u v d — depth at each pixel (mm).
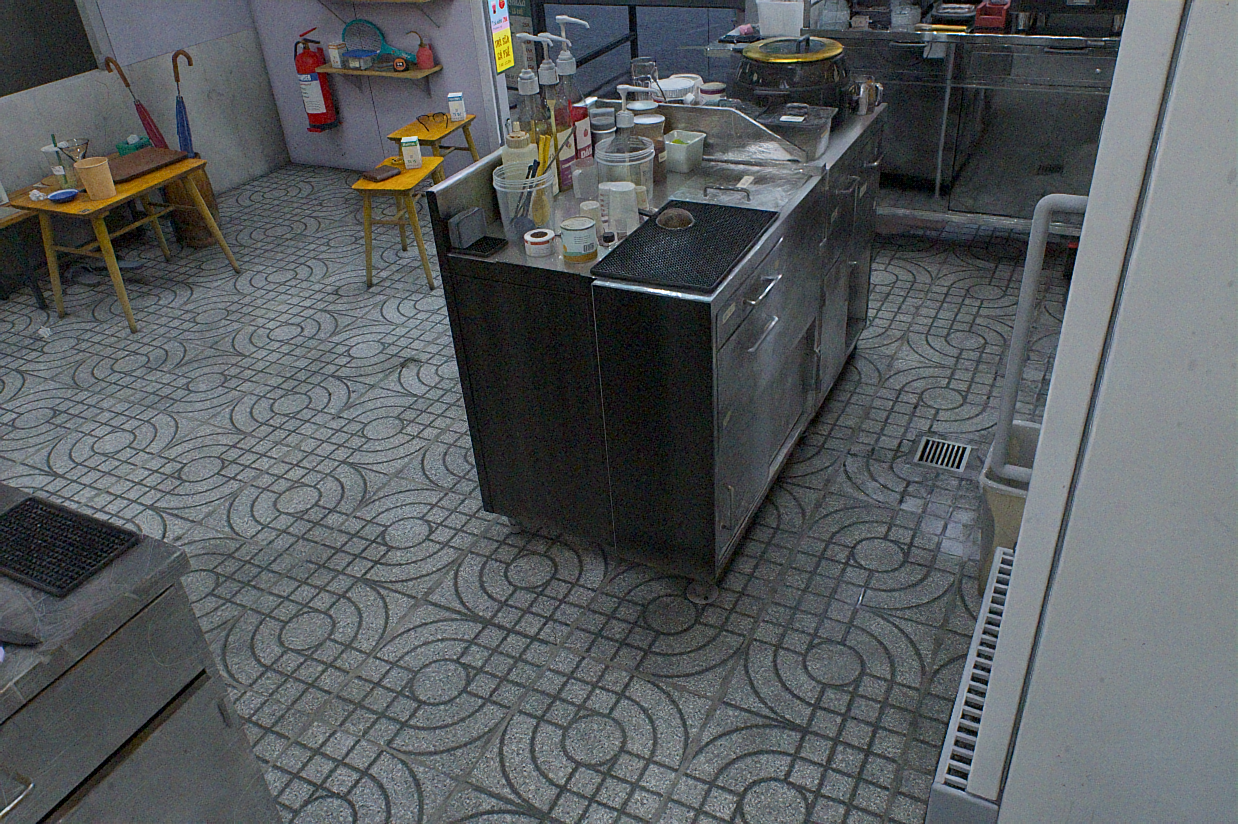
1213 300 993
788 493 2701
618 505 2280
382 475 2902
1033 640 1324
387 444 3040
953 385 3111
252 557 2621
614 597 2400
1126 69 924
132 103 4606
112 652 1154
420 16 4656
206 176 4439
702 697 2120
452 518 2706
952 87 3466
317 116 5067
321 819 1927
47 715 1092
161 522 2779
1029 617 1305
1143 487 1133
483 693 2170
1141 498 1141
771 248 2149
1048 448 1164
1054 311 3479
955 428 2910
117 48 4484
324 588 2498
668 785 1940
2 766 1054
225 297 4052
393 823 1909
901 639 2223
